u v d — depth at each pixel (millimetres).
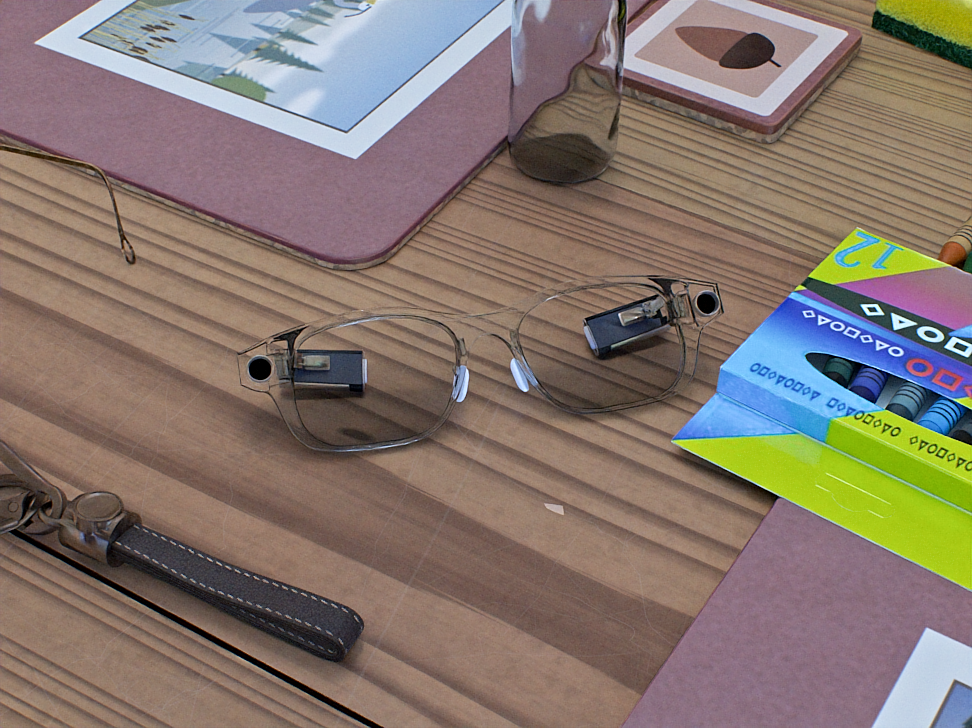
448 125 584
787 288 524
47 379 486
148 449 464
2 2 648
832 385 466
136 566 421
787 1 668
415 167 564
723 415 471
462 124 585
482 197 560
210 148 571
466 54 622
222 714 395
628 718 390
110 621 416
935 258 537
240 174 559
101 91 599
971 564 428
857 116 602
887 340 483
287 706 397
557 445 468
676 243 542
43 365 491
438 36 632
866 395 466
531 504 450
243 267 529
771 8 646
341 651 400
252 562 432
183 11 644
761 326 487
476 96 599
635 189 565
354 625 404
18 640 411
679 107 599
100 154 567
